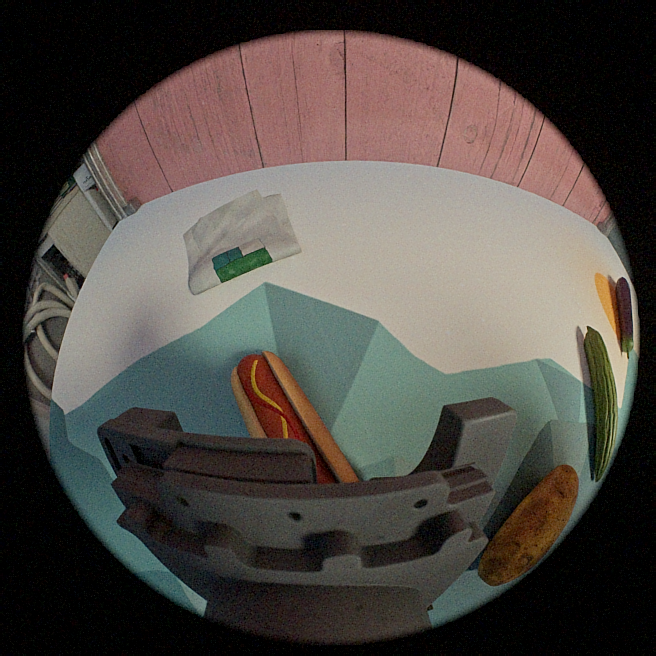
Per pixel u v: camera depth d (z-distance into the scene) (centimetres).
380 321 20.0
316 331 19.8
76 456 14.0
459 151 29.1
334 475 13.2
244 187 30.7
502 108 17.9
